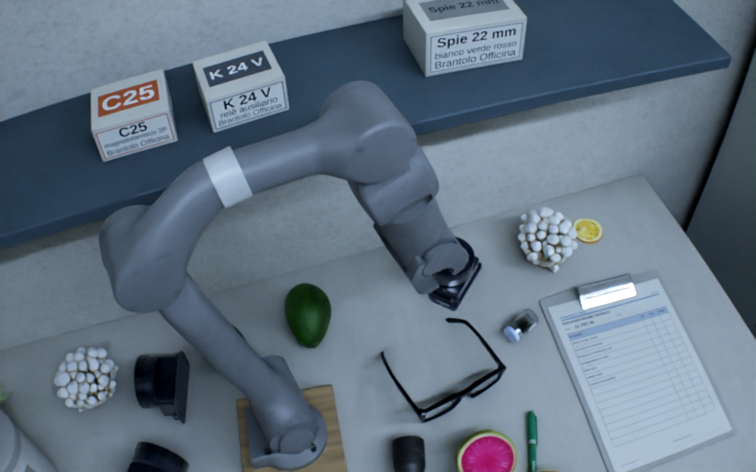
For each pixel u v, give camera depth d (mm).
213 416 989
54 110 768
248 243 1074
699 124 1216
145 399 949
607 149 1181
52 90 765
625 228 1182
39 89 757
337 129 575
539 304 1091
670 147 1239
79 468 932
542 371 1014
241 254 1088
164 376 972
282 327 1086
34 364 1049
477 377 1015
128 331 1089
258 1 776
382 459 939
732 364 992
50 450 950
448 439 953
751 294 1240
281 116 732
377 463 935
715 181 1283
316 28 829
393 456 913
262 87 702
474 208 1185
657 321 1051
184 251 561
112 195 671
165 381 972
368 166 586
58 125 749
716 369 989
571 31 820
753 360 992
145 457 865
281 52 808
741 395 955
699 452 904
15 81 736
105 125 672
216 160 553
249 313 1105
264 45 743
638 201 1221
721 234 1304
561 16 842
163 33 765
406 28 788
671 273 1114
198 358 1054
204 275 1096
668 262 1129
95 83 780
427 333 1068
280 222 1062
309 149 573
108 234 575
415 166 634
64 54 736
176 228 545
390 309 1099
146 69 792
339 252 1159
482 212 1200
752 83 1090
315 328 1026
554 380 1003
